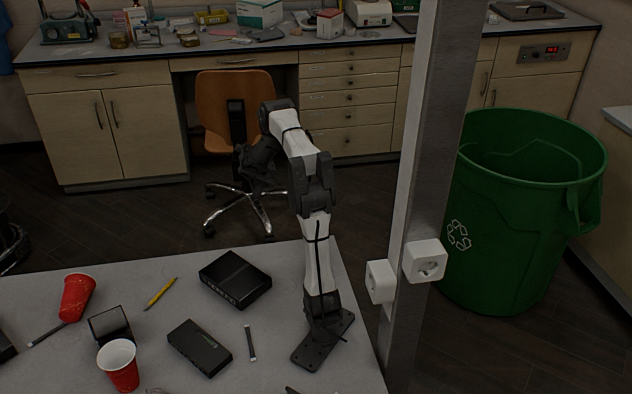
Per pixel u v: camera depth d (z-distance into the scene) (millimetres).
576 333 2217
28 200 2989
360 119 3068
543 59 3060
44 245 2669
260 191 1322
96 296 1325
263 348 1195
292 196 1044
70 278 1279
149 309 1290
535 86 3174
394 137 3195
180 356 1176
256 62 2728
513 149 2375
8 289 1344
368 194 3052
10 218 2851
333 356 1178
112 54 2570
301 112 2961
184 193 3053
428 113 759
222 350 1162
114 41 2604
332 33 2744
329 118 3022
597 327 2244
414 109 788
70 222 2825
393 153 3342
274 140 1229
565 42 3028
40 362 1161
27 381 1121
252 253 1462
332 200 1055
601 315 2300
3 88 3166
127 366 1041
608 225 2250
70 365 1155
